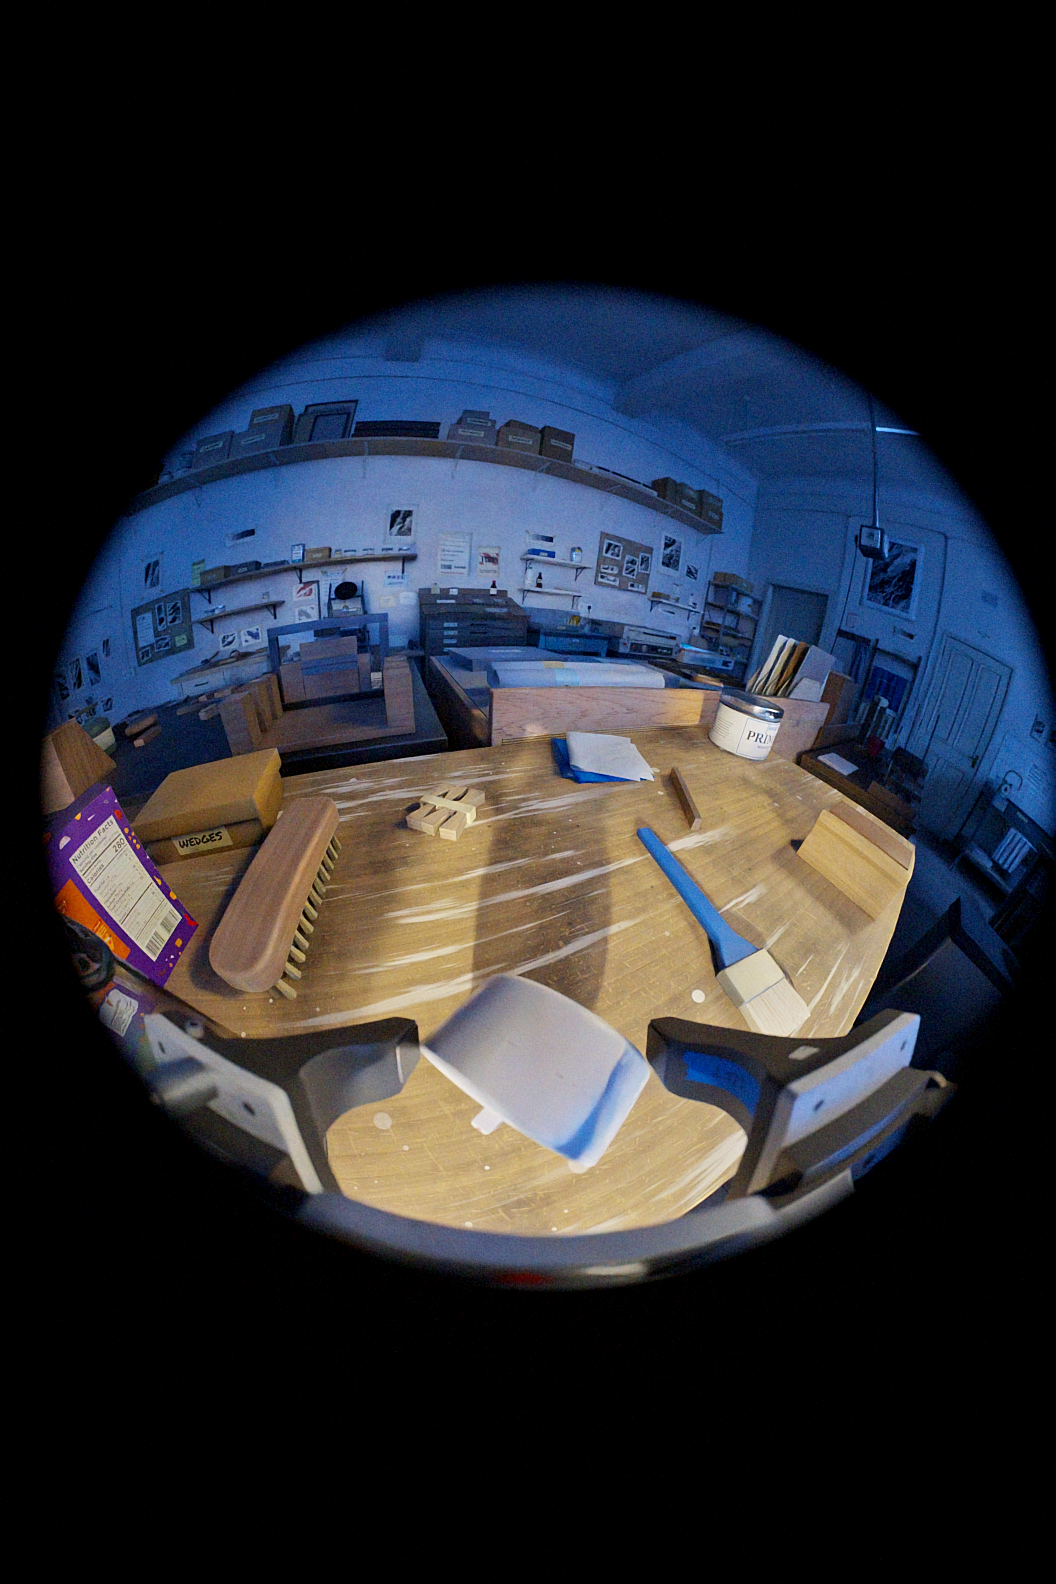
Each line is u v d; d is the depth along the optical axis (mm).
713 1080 60
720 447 2269
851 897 231
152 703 1428
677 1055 70
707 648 3512
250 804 202
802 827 343
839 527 2180
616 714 559
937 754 1921
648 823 325
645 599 3313
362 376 876
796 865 279
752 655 4038
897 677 2185
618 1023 151
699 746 537
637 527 2765
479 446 1573
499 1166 78
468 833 285
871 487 1476
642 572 3089
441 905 214
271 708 433
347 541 1810
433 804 295
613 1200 63
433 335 745
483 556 2389
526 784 367
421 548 2127
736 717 494
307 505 1461
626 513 2628
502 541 2377
